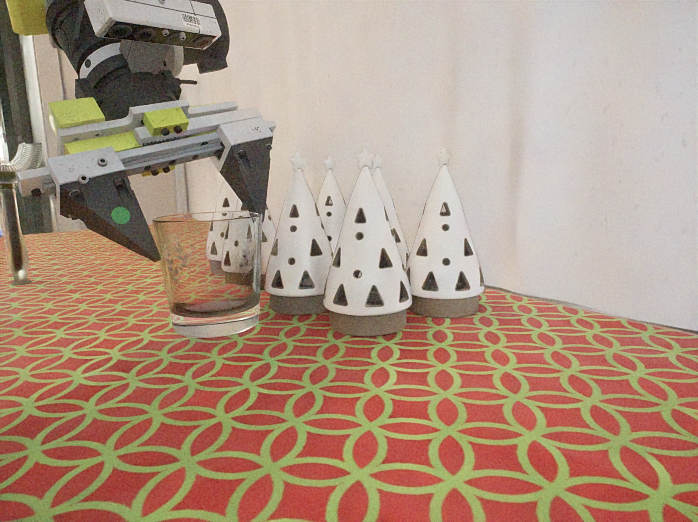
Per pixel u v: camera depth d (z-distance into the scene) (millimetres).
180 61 412
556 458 194
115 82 354
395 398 249
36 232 3734
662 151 337
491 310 398
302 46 700
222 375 283
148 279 553
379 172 462
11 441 217
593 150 381
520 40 418
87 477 190
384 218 346
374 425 223
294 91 729
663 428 214
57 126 323
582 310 391
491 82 450
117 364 304
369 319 339
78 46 361
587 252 396
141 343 341
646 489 174
